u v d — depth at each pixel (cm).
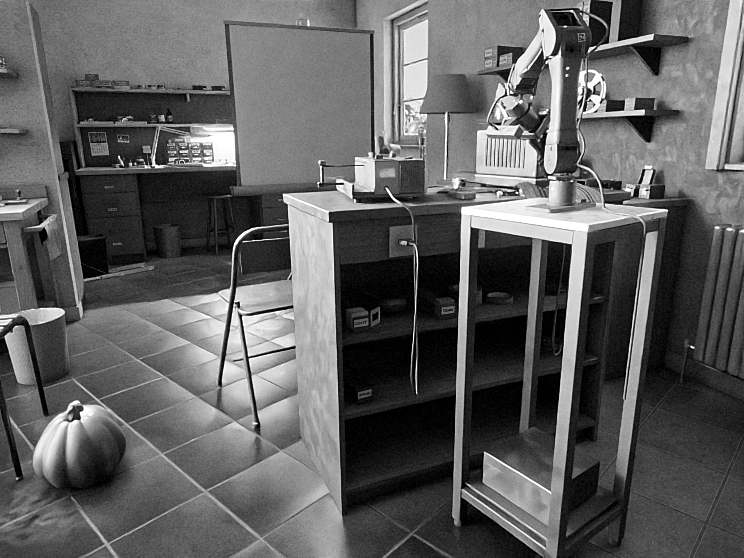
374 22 521.2
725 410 213.5
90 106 487.2
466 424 143.1
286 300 214.5
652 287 124.0
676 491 165.5
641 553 141.2
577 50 117.6
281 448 191.3
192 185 534.5
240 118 339.3
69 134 487.4
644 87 248.5
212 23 511.3
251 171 349.9
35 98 296.7
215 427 205.8
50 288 313.7
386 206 139.0
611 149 270.3
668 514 155.6
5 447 194.2
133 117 502.8
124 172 455.4
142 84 500.6
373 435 182.9
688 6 224.5
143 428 205.8
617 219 108.5
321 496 165.4
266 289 230.6
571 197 121.6
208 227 521.5
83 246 417.3
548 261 204.0
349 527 152.0
